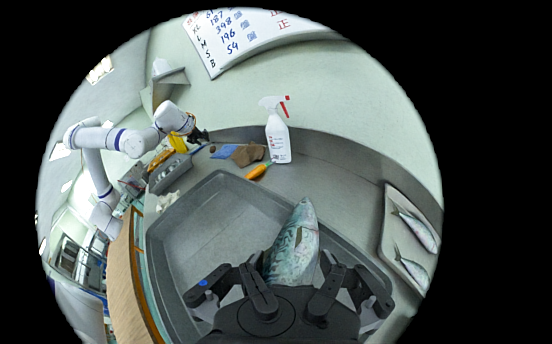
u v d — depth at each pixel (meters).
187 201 0.363
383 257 0.099
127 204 3.830
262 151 0.471
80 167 1.227
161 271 0.242
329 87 0.132
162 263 0.269
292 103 0.277
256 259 0.113
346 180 0.263
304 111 0.272
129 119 2.176
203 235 0.315
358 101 0.095
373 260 0.084
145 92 1.046
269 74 0.215
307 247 0.108
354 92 0.082
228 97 0.437
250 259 0.123
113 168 2.698
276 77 0.214
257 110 0.412
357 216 0.193
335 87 0.117
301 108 0.270
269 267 0.112
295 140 0.387
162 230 0.344
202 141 1.080
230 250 0.263
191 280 0.240
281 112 0.343
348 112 0.152
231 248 0.265
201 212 0.377
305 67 0.118
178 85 0.522
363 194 0.213
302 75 0.153
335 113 0.191
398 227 0.102
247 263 0.105
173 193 0.519
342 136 0.221
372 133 0.128
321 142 0.303
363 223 0.176
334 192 0.258
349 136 0.209
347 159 0.258
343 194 0.243
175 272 0.265
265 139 0.507
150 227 0.316
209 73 0.311
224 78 0.326
